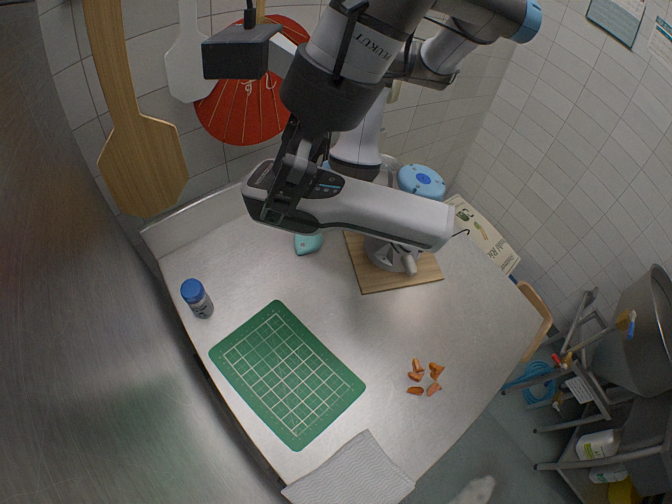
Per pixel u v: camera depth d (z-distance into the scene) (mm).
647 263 694
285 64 182
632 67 432
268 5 327
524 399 1141
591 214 912
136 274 393
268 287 559
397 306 568
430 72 346
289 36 365
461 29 214
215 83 352
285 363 476
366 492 351
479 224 1330
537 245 1248
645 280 532
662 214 567
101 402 114
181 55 283
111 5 160
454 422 437
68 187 202
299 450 390
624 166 677
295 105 193
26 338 72
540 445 978
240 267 576
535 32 163
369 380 477
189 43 276
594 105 682
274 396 439
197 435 241
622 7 295
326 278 586
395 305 569
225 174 556
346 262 614
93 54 192
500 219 1393
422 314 563
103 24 172
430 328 547
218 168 533
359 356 502
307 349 495
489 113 1147
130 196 385
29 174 116
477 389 477
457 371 498
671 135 406
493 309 586
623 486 468
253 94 417
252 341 490
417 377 476
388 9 128
